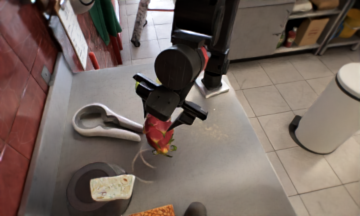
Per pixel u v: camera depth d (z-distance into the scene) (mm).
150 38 2445
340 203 1311
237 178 513
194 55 305
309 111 1447
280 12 1722
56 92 592
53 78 597
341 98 1166
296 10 1790
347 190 1361
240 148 563
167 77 313
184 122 418
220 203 477
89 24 1202
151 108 332
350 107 1150
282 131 1643
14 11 485
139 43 2297
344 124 1239
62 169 529
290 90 1918
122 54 2259
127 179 430
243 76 2036
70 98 678
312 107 1416
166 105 337
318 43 2155
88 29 1159
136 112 641
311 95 1878
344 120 1220
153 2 3009
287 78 2017
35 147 466
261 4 1633
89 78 736
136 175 518
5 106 403
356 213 1275
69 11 714
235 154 553
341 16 1909
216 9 304
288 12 1696
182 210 468
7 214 364
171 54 292
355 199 1326
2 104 396
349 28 2095
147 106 334
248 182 506
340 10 1866
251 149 561
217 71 590
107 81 726
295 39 2163
